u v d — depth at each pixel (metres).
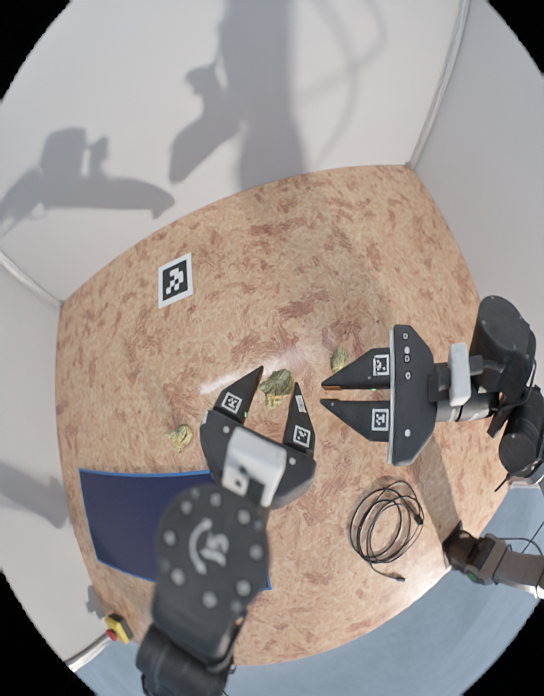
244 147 0.422
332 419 0.382
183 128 0.325
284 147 0.454
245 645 0.245
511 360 0.093
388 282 0.449
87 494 0.327
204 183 0.463
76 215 0.317
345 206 0.507
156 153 0.339
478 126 0.235
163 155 0.352
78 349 0.432
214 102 0.306
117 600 0.244
